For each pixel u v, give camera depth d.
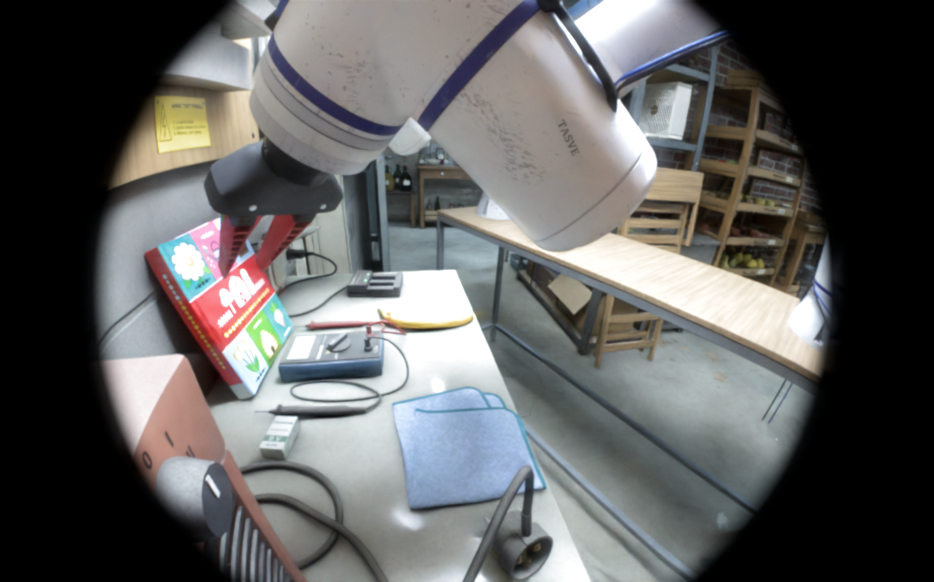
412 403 0.395
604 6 0.256
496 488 0.293
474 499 0.285
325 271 1.674
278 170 0.223
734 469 1.184
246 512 0.131
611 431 1.402
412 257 3.310
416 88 0.160
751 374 1.761
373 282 0.670
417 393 0.415
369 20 0.138
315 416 0.371
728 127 1.801
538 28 0.142
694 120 2.019
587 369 1.799
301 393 0.402
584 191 0.173
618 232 1.666
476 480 0.304
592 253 0.981
